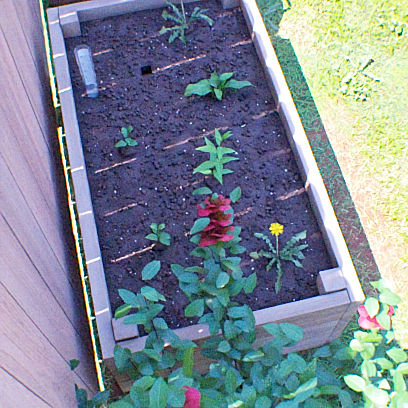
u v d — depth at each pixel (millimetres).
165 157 1893
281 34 2591
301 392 1108
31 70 1876
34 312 1154
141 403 887
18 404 876
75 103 1981
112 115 1960
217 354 1447
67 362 1403
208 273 1436
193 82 2012
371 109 2423
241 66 2048
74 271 1903
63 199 2036
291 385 1130
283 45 2561
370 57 2487
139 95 1994
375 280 2109
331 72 2502
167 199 1829
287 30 2602
